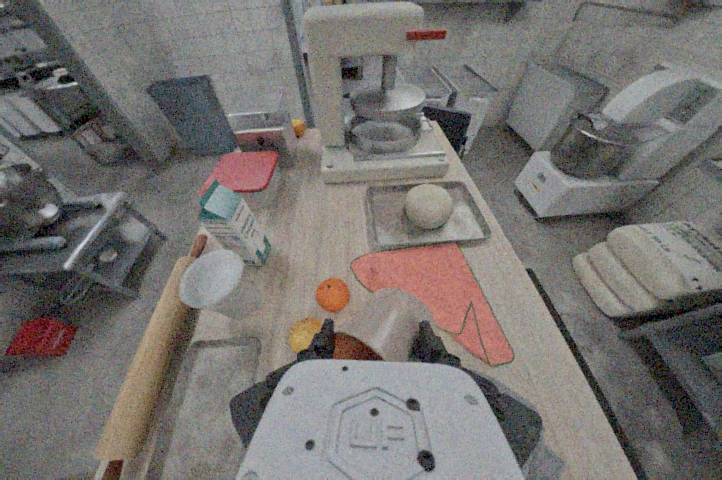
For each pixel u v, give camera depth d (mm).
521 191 1852
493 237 604
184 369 418
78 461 950
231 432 369
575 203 1569
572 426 353
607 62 1715
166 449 351
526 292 504
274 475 66
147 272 1603
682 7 1231
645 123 1270
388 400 92
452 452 71
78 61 1653
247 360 440
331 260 580
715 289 931
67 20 1564
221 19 1790
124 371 1198
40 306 1374
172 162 2510
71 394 1125
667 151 1253
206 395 404
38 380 1165
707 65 1131
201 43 1908
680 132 1149
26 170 1081
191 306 515
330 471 66
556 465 317
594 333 1227
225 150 2501
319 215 680
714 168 848
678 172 1362
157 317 437
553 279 1447
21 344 1168
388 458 70
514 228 1724
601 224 1714
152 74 2060
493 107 2522
